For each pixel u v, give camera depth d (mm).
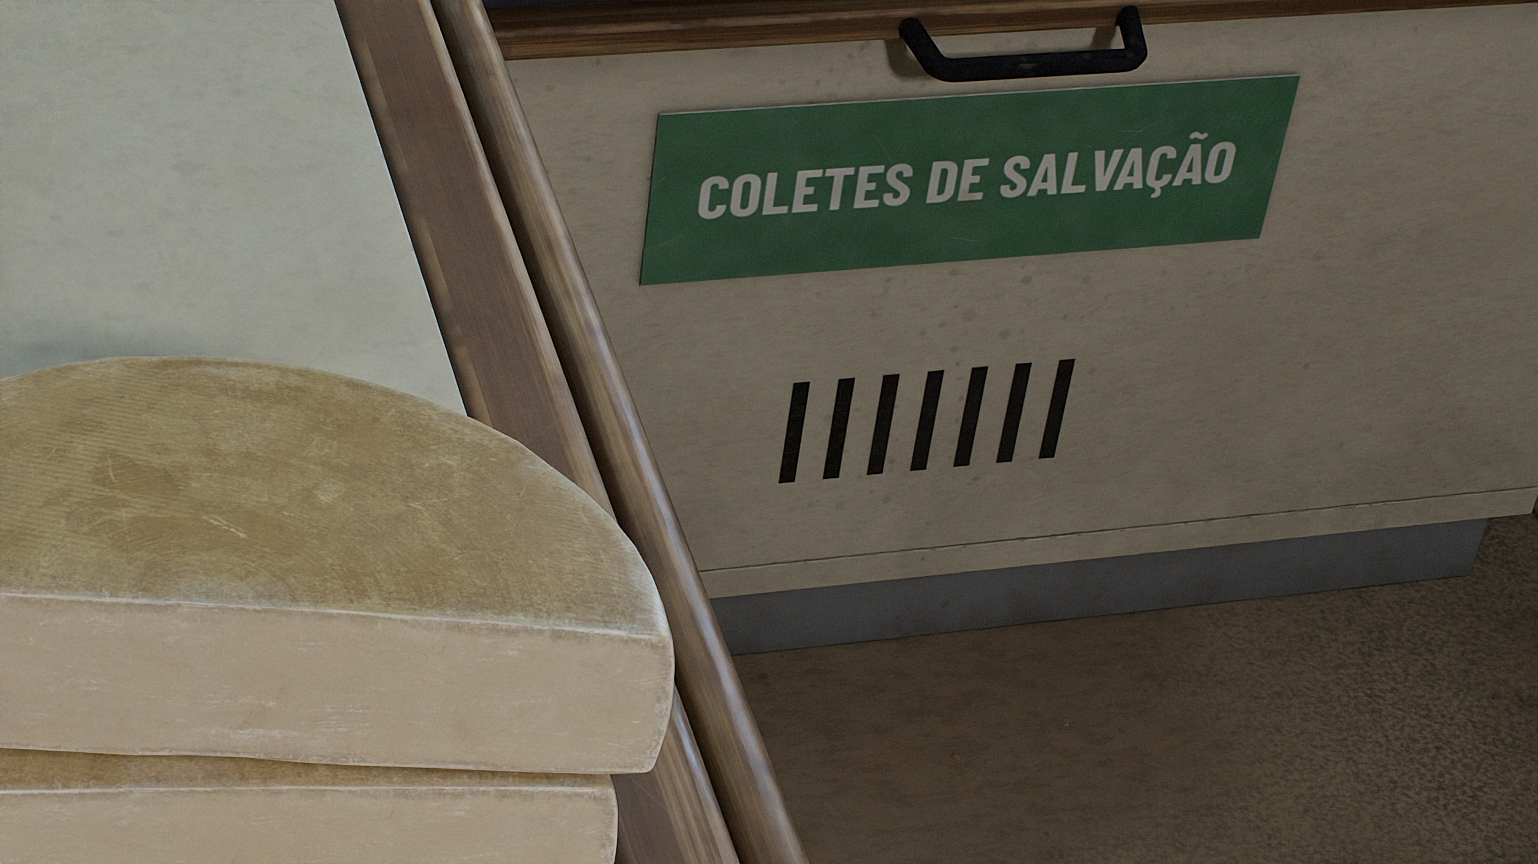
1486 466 1725
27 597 492
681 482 1579
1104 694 1702
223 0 726
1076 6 1441
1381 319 1637
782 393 1561
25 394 534
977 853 1606
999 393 1599
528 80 1412
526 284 662
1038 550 1674
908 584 1693
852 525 1627
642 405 1543
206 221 664
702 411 1555
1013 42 1469
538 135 1431
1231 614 1761
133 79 699
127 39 710
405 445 538
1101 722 1686
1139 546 1692
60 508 509
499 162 704
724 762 574
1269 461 1679
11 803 503
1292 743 1690
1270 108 1530
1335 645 1751
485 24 743
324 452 532
